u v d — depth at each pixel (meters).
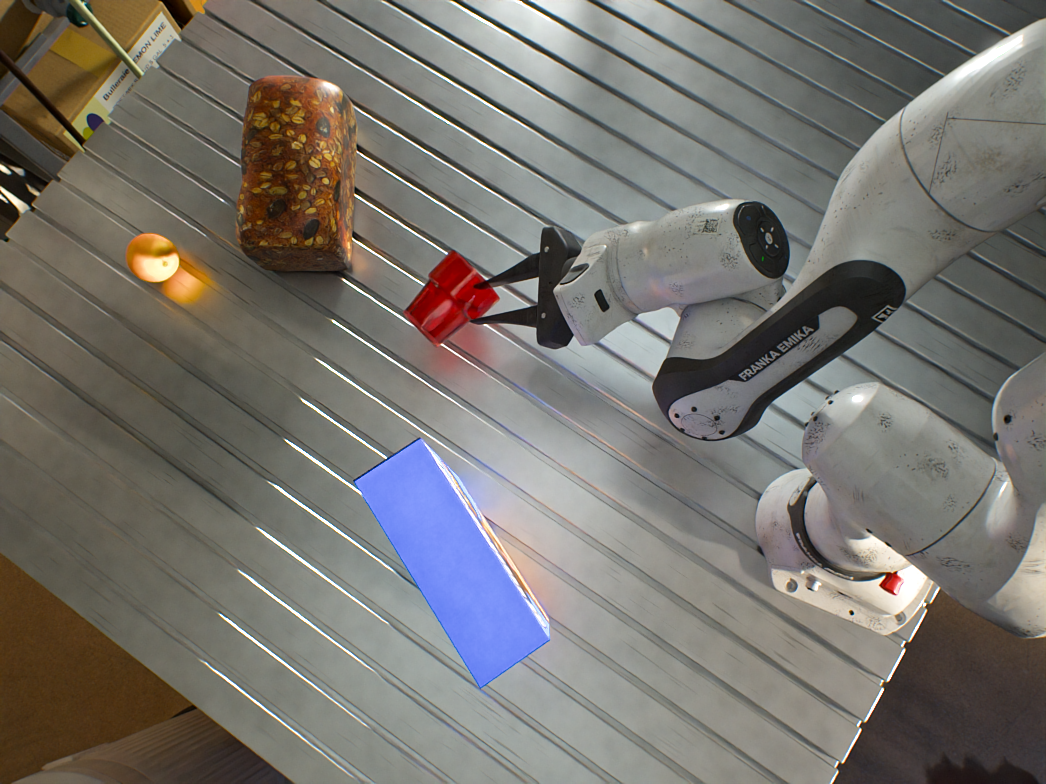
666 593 0.985
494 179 1.105
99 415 1.044
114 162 1.127
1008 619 0.622
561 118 1.123
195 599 0.987
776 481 0.993
